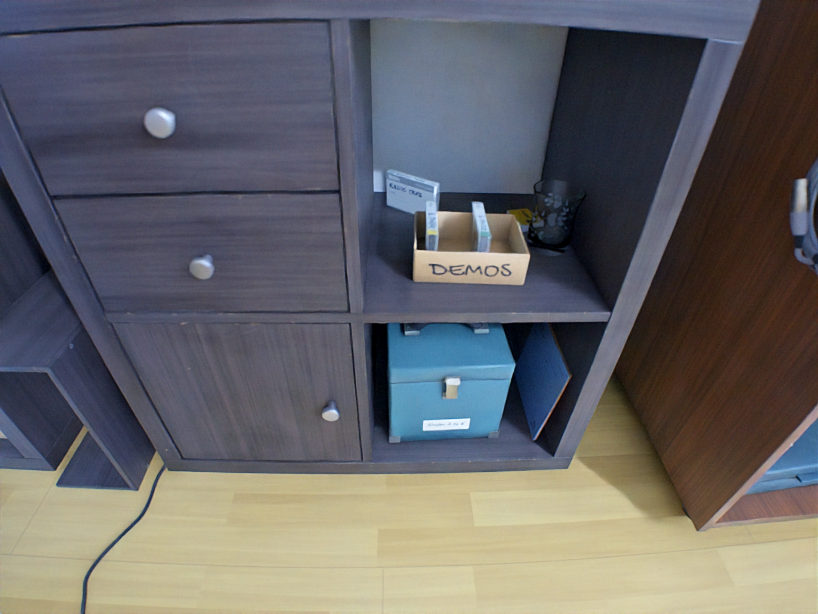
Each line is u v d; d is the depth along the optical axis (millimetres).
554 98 791
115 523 708
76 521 705
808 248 457
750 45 553
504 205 837
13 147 418
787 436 506
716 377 639
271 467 786
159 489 763
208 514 731
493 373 717
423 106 797
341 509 750
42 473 772
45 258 764
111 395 692
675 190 471
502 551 695
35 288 700
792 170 499
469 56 745
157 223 482
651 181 482
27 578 626
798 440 700
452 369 705
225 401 674
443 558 686
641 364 853
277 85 399
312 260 519
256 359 618
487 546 702
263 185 460
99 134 417
